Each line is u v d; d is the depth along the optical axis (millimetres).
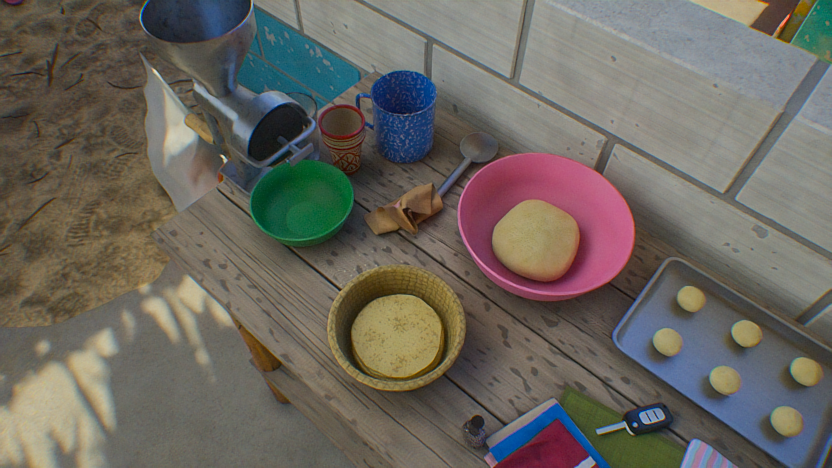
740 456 778
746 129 788
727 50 808
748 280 952
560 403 815
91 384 1651
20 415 1598
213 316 1779
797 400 820
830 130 717
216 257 960
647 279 939
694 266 927
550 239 905
